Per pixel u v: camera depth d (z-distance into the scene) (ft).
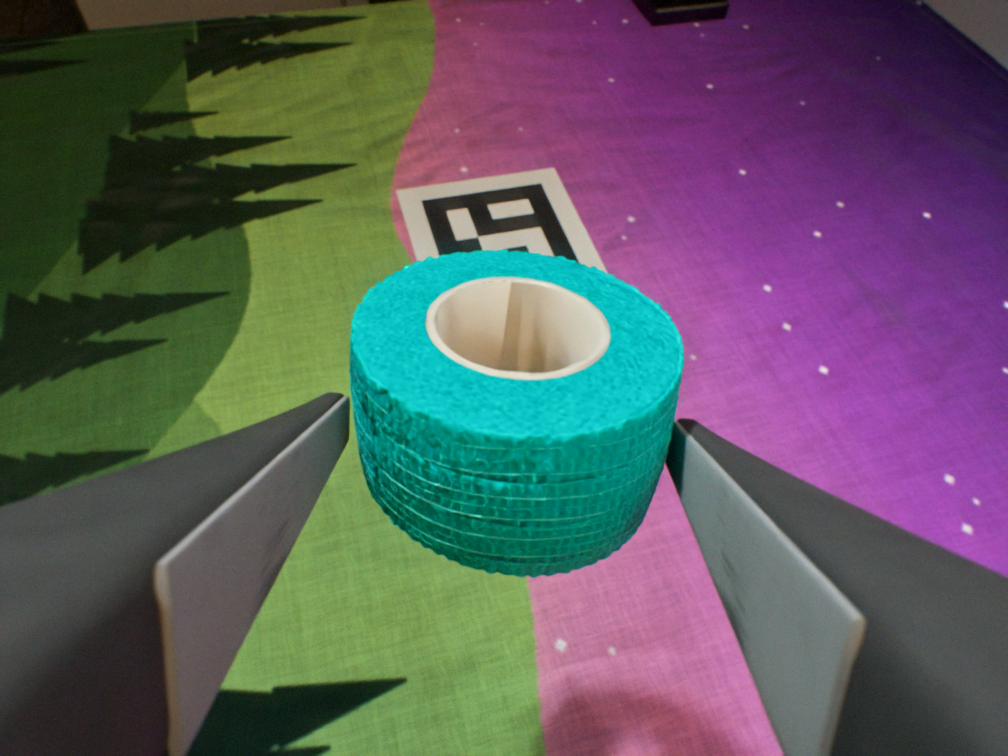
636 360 0.386
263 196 1.247
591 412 0.349
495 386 0.357
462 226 1.226
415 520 0.392
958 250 1.252
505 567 0.388
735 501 0.308
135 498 0.242
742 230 1.256
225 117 1.375
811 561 0.245
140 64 1.466
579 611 0.843
